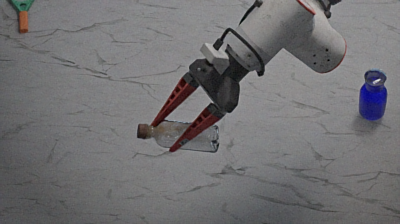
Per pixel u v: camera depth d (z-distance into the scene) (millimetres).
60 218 2233
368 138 2366
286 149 2348
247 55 1915
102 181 2296
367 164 2318
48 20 2626
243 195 2267
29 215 2239
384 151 2342
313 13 1920
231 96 1926
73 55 2546
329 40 1981
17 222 2228
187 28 2602
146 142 2366
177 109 2429
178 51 2551
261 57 1921
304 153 2340
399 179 2290
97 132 2387
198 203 2255
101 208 2249
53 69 2517
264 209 2242
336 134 2375
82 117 2417
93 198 2266
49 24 2617
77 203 2258
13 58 2542
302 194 2267
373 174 2300
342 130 2383
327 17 2041
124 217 2233
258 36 1911
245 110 2425
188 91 1989
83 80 2492
